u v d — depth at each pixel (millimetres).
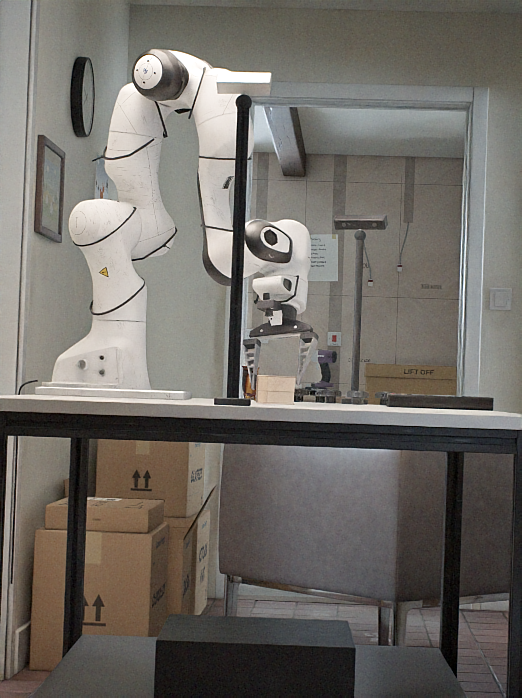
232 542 4712
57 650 4760
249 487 4666
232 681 2972
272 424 2742
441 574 4353
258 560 4628
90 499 5081
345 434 2749
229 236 3301
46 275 5019
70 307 5466
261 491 4627
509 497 4536
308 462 4498
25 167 4640
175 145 6585
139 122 3404
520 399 6487
